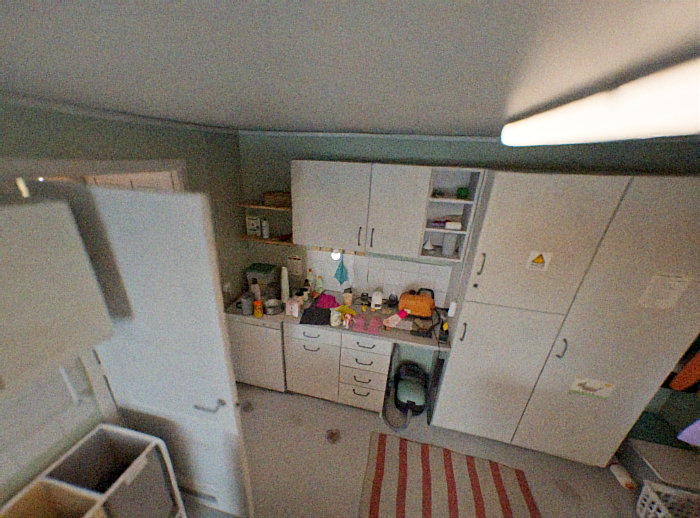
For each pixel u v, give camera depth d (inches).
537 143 75.46
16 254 33.95
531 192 59.95
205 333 47.51
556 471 84.55
